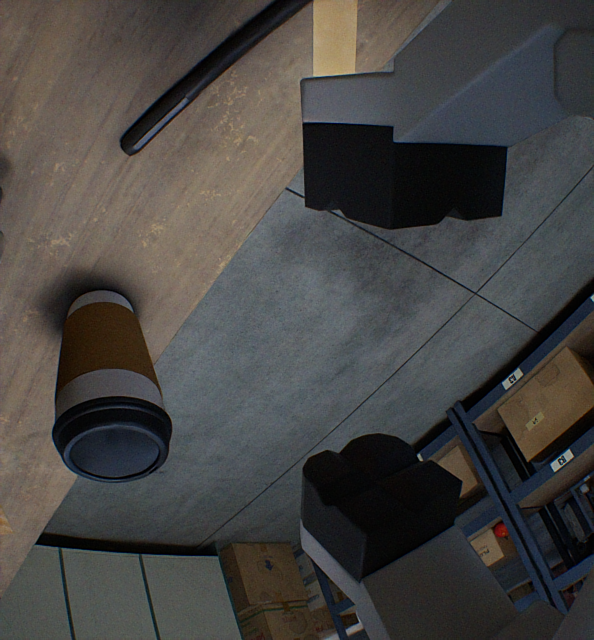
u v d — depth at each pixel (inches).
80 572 87.25
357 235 60.50
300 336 70.32
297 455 93.68
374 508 2.58
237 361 70.21
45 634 73.47
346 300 67.92
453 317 77.76
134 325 12.17
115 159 10.37
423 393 91.40
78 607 81.58
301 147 11.52
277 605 109.50
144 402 10.26
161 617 90.61
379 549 2.52
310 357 74.18
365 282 66.56
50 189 10.32
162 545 107.66
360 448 3.09
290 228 57.00
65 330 11.82
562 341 83.71
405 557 2.64
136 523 96.62
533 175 61.26
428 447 100.15
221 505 100.14
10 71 8.20
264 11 8.96
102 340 11.08
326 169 2.11
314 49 9.83
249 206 12.28
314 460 2.98
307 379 77.72
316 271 62.73
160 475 85.65
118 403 9.91
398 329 75.65
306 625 109.80
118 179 10.73
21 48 7.96
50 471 17.56
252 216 12.52
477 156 1.99
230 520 106.67
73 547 98.17
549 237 71.18
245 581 110.21
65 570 85.52
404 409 93.39
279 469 95.65
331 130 2.02
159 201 11.45
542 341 92.70
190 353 66.45
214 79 9.43
